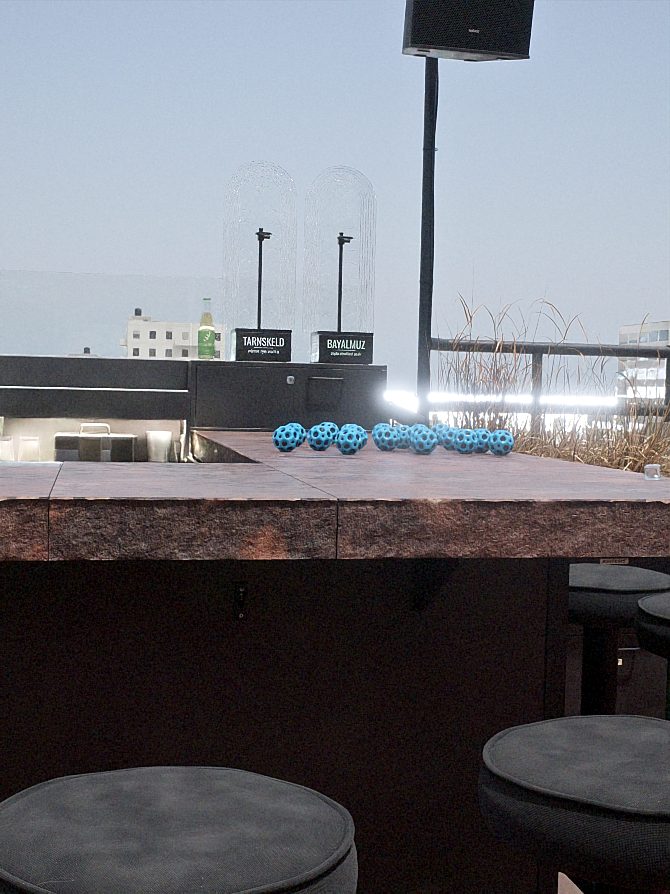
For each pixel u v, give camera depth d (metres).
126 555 1.605
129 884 1.099
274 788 1.356
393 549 1.682
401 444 3.148
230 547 1.635
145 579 1.888
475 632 2.006
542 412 4.624
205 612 1.910
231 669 1.924
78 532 1.591
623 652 4.020
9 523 1.573
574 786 1.401
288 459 2.550
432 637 1.991
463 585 1.997
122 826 1.238
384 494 1.737
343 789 1.972
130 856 1.149
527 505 1.720
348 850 1.233
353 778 1.975
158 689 1.901
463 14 4.111
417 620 1.984
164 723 1.906
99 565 1.872
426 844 2.007
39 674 1.861
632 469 4.758
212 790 1.347
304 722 1.953
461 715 2.008
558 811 1.384
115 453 3.885
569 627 3.975
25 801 1.304
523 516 1.719
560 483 2.036
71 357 4.179
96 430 4.282
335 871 1.186
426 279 4.616
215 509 1.628
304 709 1.952
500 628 2.015
